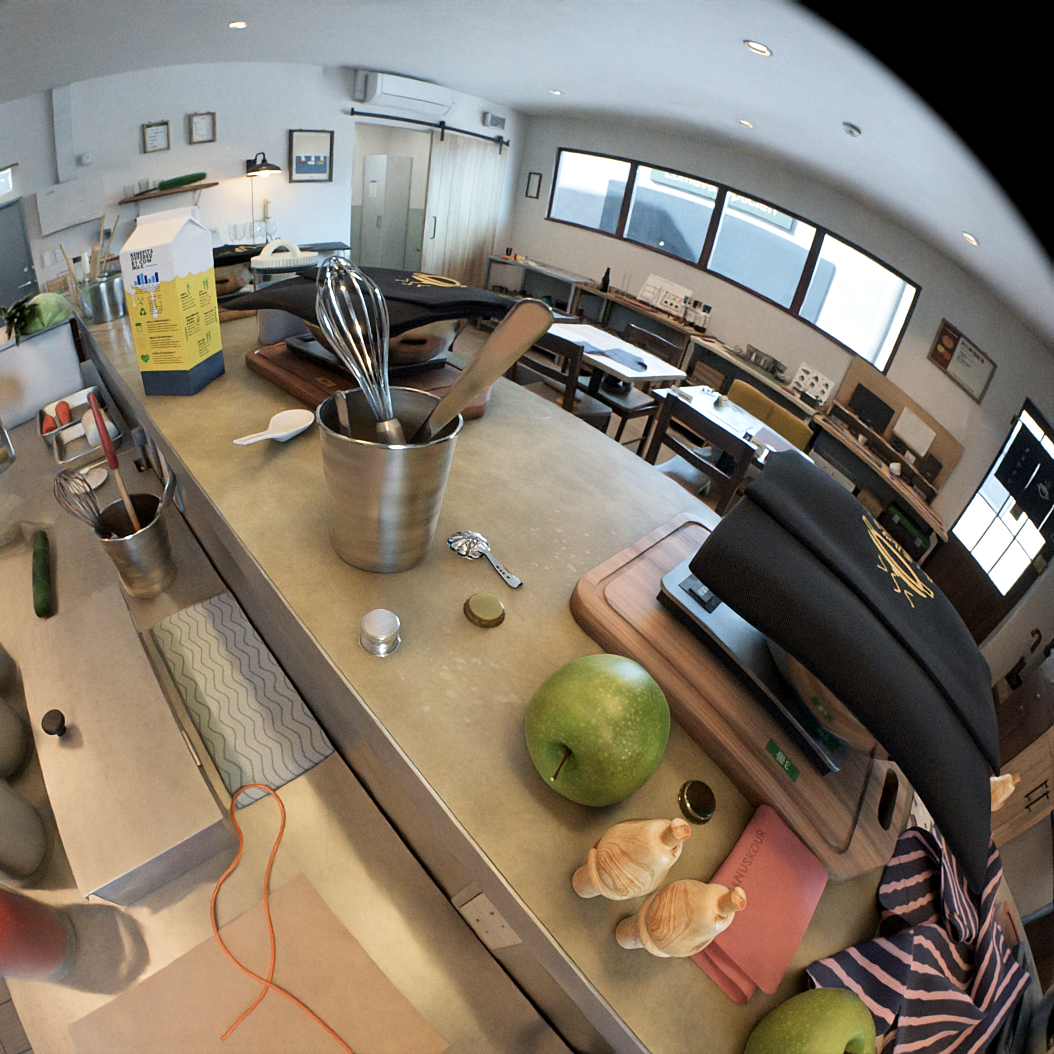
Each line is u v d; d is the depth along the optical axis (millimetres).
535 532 404
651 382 2951
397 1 591
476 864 256
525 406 571
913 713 136
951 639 182
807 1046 121
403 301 413
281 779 466
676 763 281
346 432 270
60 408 924
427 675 310
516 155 2662
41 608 552
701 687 293
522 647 328
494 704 300
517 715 296
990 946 126
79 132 1133
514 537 397
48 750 385
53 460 830
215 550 589
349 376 523
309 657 346
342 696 321
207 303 489
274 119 1719
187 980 351
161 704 423
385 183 3362
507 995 362
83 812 356
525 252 3497
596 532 414
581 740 215
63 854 401
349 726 419
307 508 403
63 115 950
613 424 2847
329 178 2317
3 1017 805
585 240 2944
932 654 171
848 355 1766
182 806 370
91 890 320
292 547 373
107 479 773
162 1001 336
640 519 436
